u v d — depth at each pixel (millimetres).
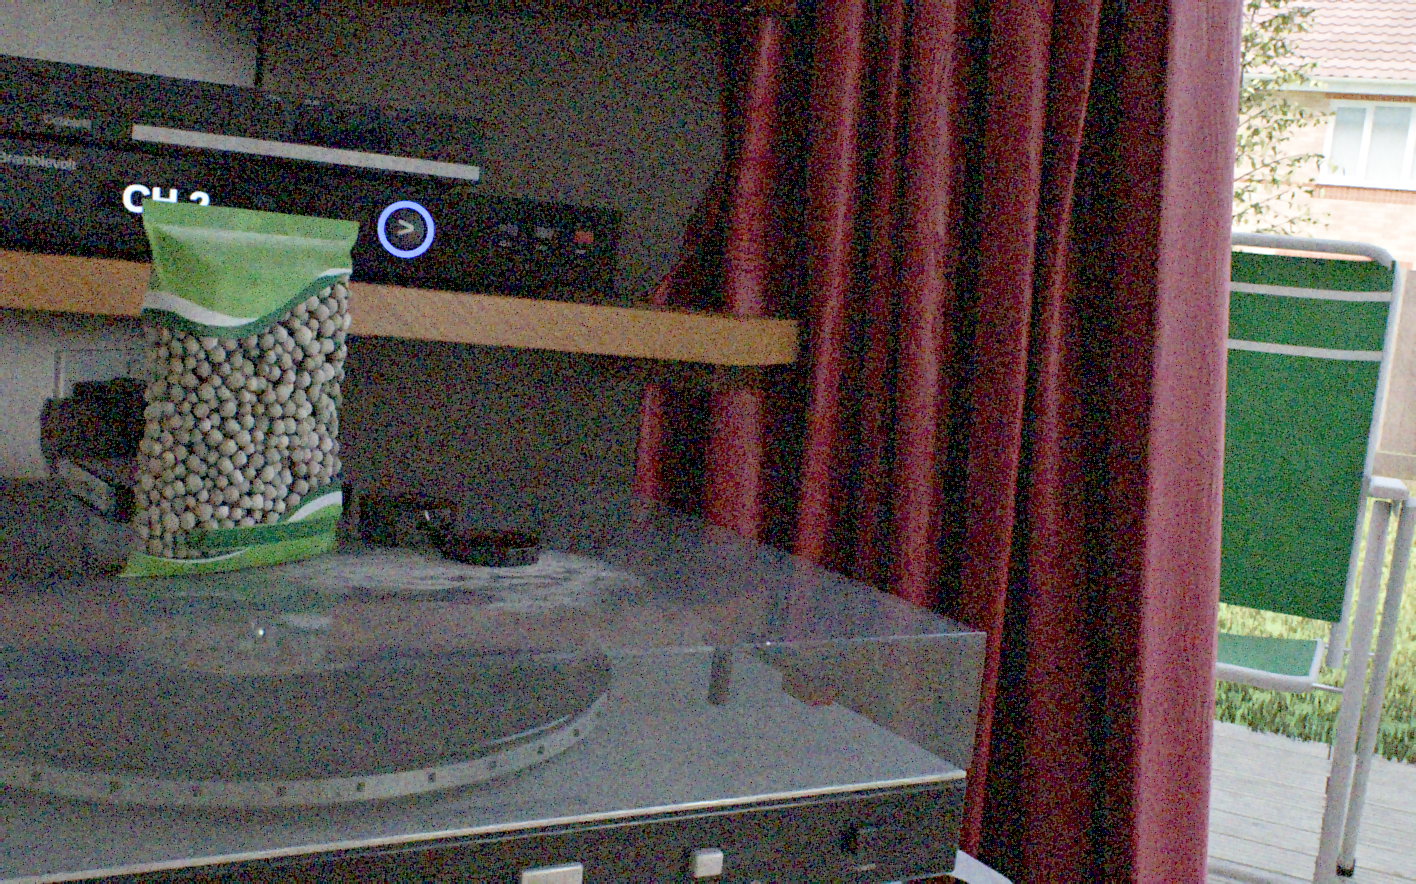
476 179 880
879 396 1002
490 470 1305
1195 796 997
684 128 1207
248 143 835
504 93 1275
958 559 1112
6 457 1113
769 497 1044
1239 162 11704
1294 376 2449
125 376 1197
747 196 999
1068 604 981
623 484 1250
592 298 1004
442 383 1320
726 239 1004
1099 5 921
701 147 1201
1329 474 2393
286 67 1327
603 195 1241
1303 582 2381
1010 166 942
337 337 603
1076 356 974
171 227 543
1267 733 3203
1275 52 11804
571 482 1271
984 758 986
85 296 785
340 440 1371
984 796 1110
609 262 903
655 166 1220
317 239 607
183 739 497
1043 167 1053
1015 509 1084
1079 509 983
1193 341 954
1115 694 981
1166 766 978
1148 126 922
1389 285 2395
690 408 1076
